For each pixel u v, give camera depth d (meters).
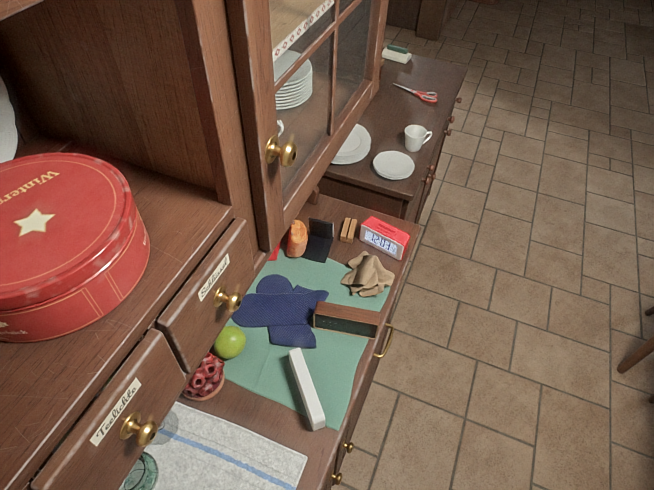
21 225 0.409
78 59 0.484
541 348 2.040
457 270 2.318
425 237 2.460
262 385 0.962
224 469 0.851
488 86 3.521
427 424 1.802
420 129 1.622
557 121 3.236
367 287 1.096
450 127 3.144
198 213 0.528
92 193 0.439
